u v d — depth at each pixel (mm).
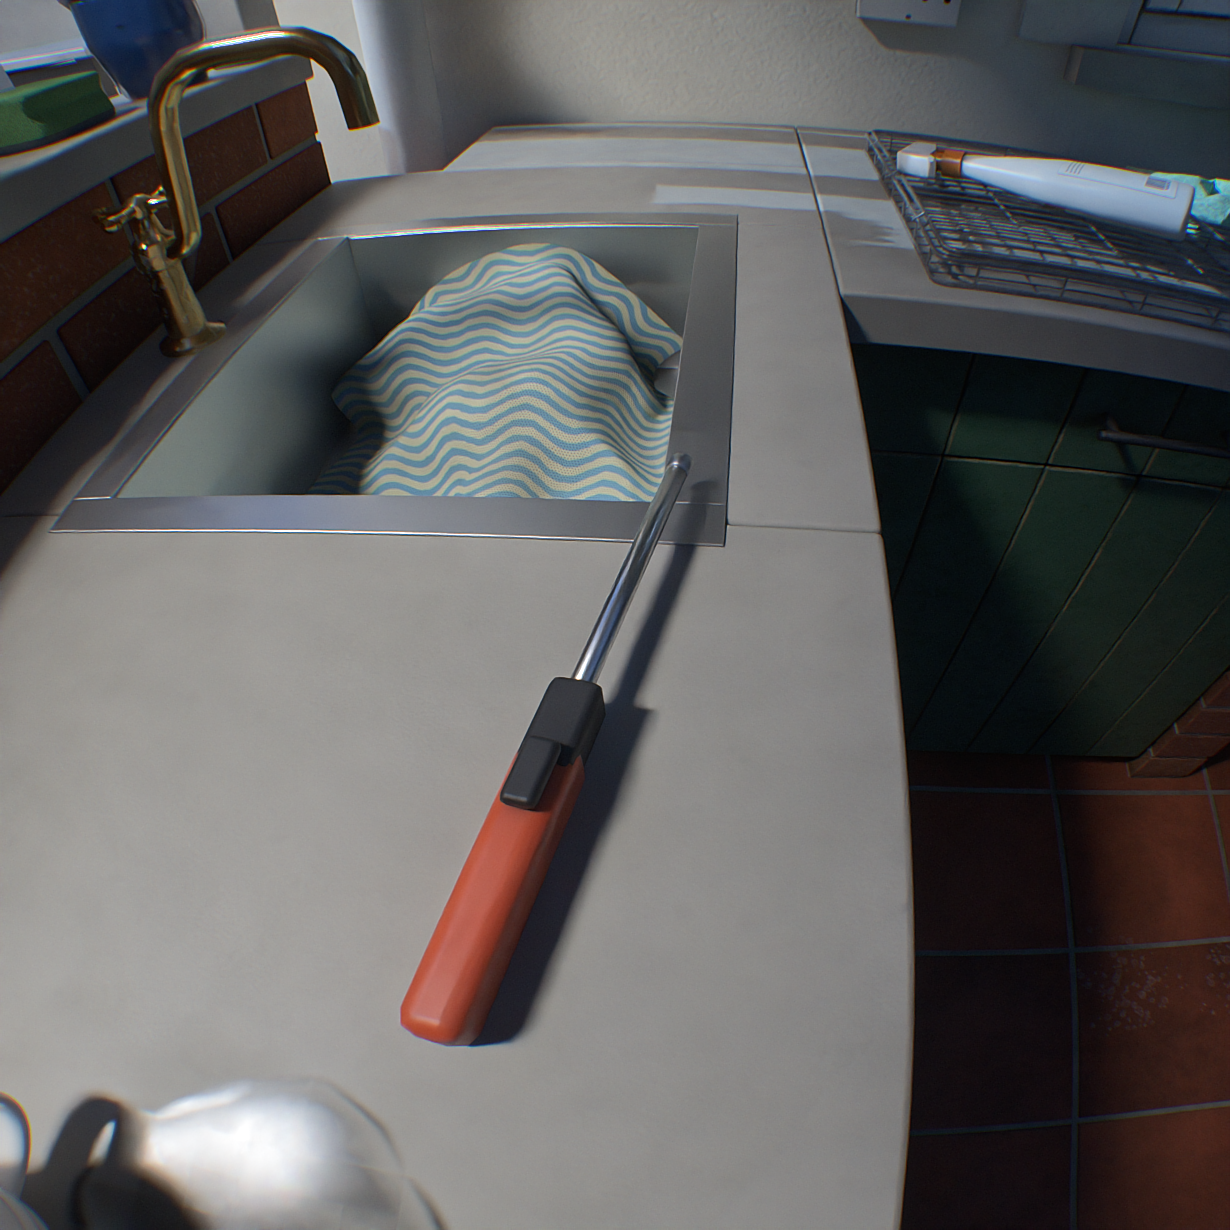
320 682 325
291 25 767
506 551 370
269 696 321
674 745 302
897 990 239
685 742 302
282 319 566
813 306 516
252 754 303
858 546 365
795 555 362
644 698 316
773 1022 234
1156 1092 884
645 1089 222
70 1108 207
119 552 383
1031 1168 838
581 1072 226
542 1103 219
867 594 346
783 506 384
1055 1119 882
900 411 673
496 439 578
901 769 292
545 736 272
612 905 262
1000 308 523
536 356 609
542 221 630
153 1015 233
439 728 309
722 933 255
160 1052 224
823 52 781
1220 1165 798
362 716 314
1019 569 834
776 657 326
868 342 568
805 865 269
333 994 242
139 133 450
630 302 691
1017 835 1178
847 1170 200
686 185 692
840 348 478
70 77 411
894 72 791
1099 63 695
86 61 736
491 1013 239
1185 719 1061
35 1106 206
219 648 338
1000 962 1049
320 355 639
